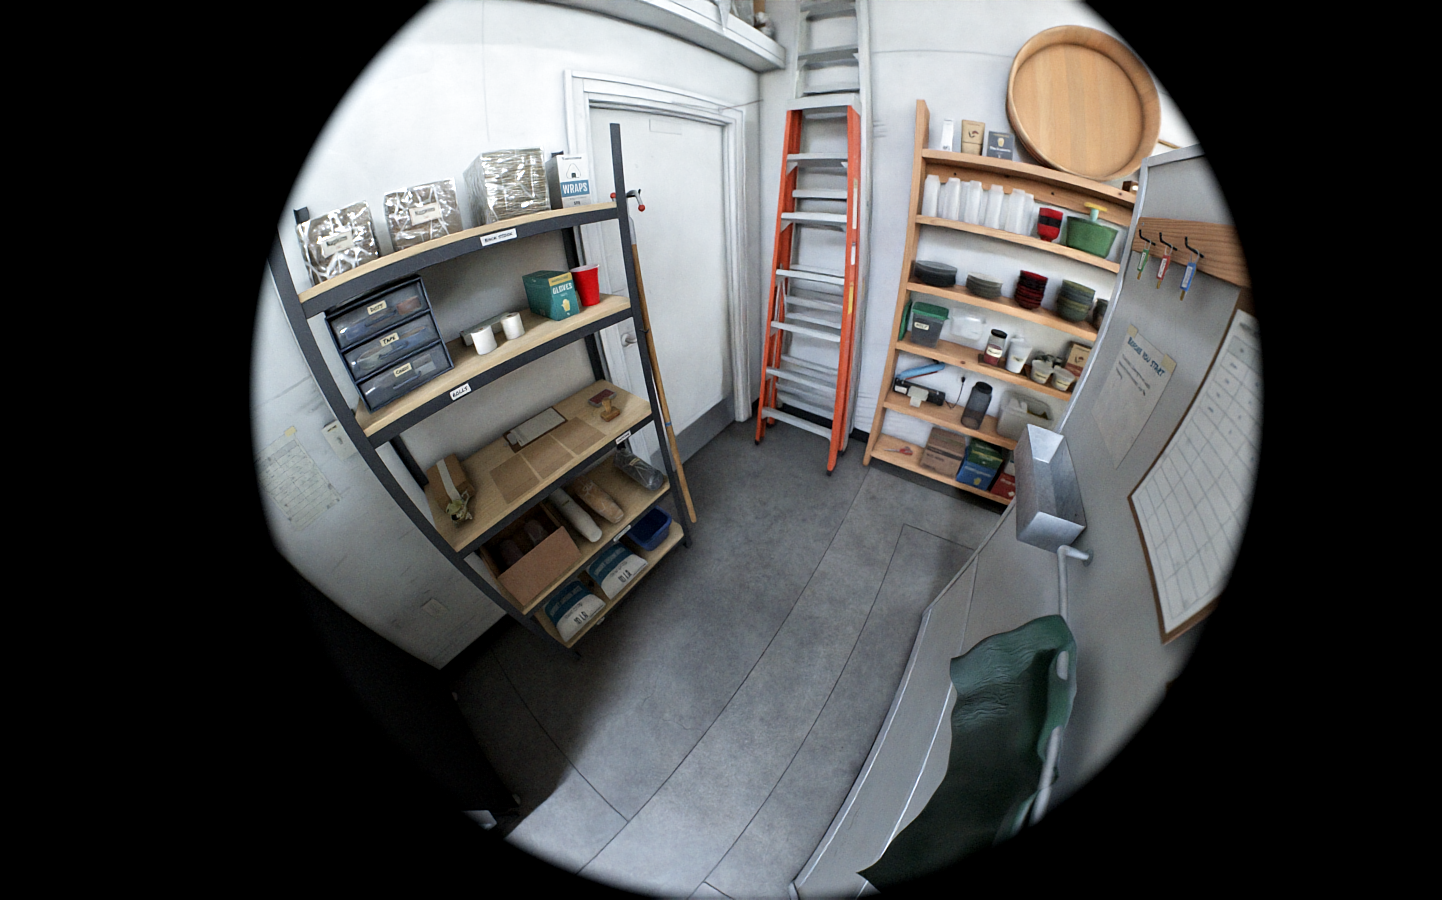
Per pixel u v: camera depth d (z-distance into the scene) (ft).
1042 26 2.086
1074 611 1.072
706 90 4.133
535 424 3.512
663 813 2.009
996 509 5.741
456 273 2.443
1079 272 3.662
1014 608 1.731
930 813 0.822
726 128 4.958
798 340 7.518
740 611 4.469
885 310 6.037
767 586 4.830
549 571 3.032
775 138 5.475
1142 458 0.978
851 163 4.172
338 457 1.687
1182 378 0.775
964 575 3.233
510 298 3.051
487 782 1.525
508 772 1.985
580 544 3.592
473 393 2.951
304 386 1.328
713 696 3.372
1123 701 0.473
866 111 4.028
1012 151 3.059
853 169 4.210
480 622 3.321
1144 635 0.558
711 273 6.162
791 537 5.627
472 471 2.805
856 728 2.926
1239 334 0.407
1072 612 1.084
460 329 2.652
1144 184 1.025
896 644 3.860
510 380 3.323
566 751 2.460
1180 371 0.794
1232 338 0.441
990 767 0.782
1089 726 0.542
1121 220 2.817
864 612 4.356
